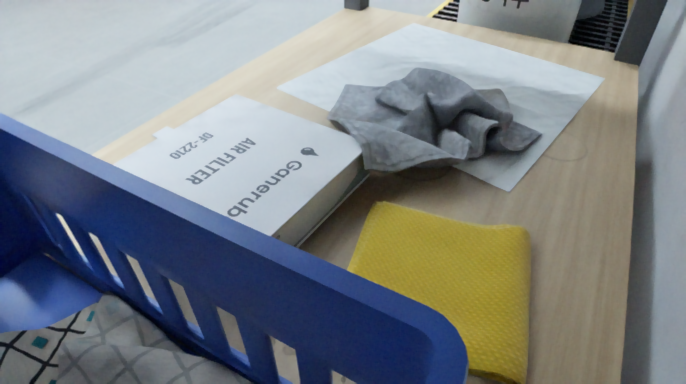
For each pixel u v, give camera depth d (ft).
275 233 1.213
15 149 0.893
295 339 0.726
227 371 0.951
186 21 4.907
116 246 0.926
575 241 1.372
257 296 0.703
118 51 4.253
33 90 3.625
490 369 1.010
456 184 1.595
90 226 0.941
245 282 0.696
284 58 2.474
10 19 5.132
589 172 1.650
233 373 0.954
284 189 1.346
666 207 1.478
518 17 2.960
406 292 1.203
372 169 1.485
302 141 1.550
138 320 1.071
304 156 1.480
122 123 3.184
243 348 1.092
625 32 2.368
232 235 0.632
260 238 0.628
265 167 1.432
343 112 1.961
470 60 2.442
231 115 1.688
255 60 2.456
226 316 1.164
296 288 0.607
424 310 0.533
